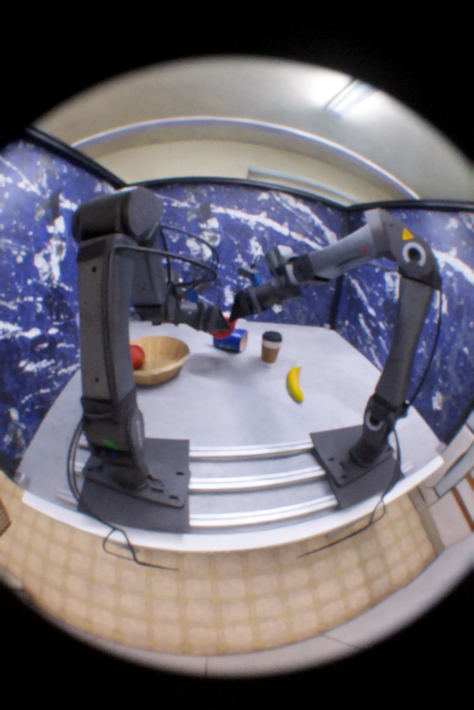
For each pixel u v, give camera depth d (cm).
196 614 36.1
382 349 69.5
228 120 19.5
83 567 42.7
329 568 58.2
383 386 26.6
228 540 22.8
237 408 50.1
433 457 31.4
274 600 44.9
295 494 30.4
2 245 14.2
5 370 22.7
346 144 56.3
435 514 52.7
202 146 88.1
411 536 56.8
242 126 22.1
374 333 74.1
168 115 43.1
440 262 31.8
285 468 35.6
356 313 85.9
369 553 59.2
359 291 81.2
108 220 14.0
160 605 37.5
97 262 15.8
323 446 37.1
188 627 27.5
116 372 19.9
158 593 44.4
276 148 91.1
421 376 47.9
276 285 46.1
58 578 27.2
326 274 34.7
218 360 69.2
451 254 25.9
